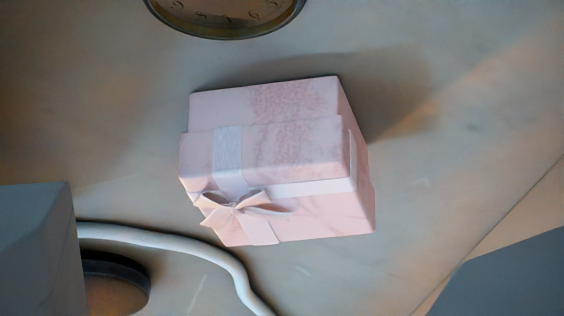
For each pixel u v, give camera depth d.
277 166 0.433
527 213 0.510
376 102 0.461
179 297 0.606
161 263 0.575
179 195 0.521
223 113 0.449
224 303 0.611
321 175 0.436
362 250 0.561
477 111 0.465
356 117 0.469
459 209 0.528
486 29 0.422
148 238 0.544
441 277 0.583
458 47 0.431
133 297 0.574
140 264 0.576
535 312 0.168
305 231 0.471
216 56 0.438
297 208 0.456
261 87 0.449
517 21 0.419
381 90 0.454
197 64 0.442
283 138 0.437
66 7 0.416
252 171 0.435
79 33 0.428
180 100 0.461
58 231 0.210
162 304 0.613
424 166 0.499
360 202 0.453
